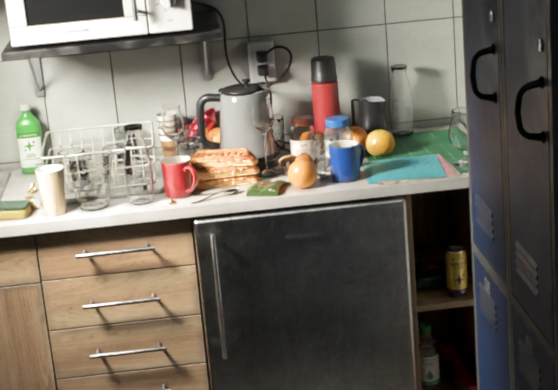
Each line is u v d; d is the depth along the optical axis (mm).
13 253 3275
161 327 3371
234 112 3480
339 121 3474
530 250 2199
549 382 2167
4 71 3653
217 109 3743
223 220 3264
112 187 3370
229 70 3714
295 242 3298
